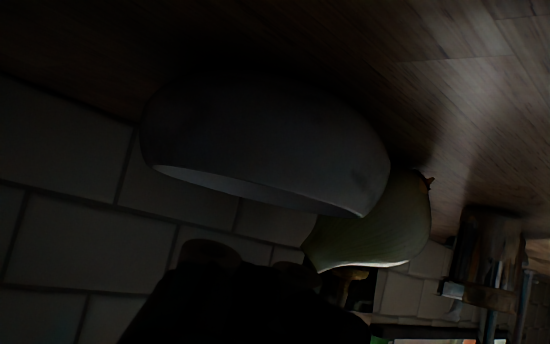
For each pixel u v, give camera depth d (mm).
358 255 326
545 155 249
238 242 569
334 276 445
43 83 373
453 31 148
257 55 207
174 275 67
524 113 200
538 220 453
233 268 71
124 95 347
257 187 310
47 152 398
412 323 935
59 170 406
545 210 396
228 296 67
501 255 438
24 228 390
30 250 395
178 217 502
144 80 292
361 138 214
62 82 353
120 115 432
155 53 237
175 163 213
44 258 404
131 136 454
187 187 507
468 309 1153
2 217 377
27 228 392
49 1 203
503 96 188
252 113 198
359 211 232
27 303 398
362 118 227
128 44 233
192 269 68
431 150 294
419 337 907
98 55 263
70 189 415
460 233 462
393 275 859
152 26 203
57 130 402
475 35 147
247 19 174
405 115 239
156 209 481
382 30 158
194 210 516
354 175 213
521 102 189
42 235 401
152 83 295
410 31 154
